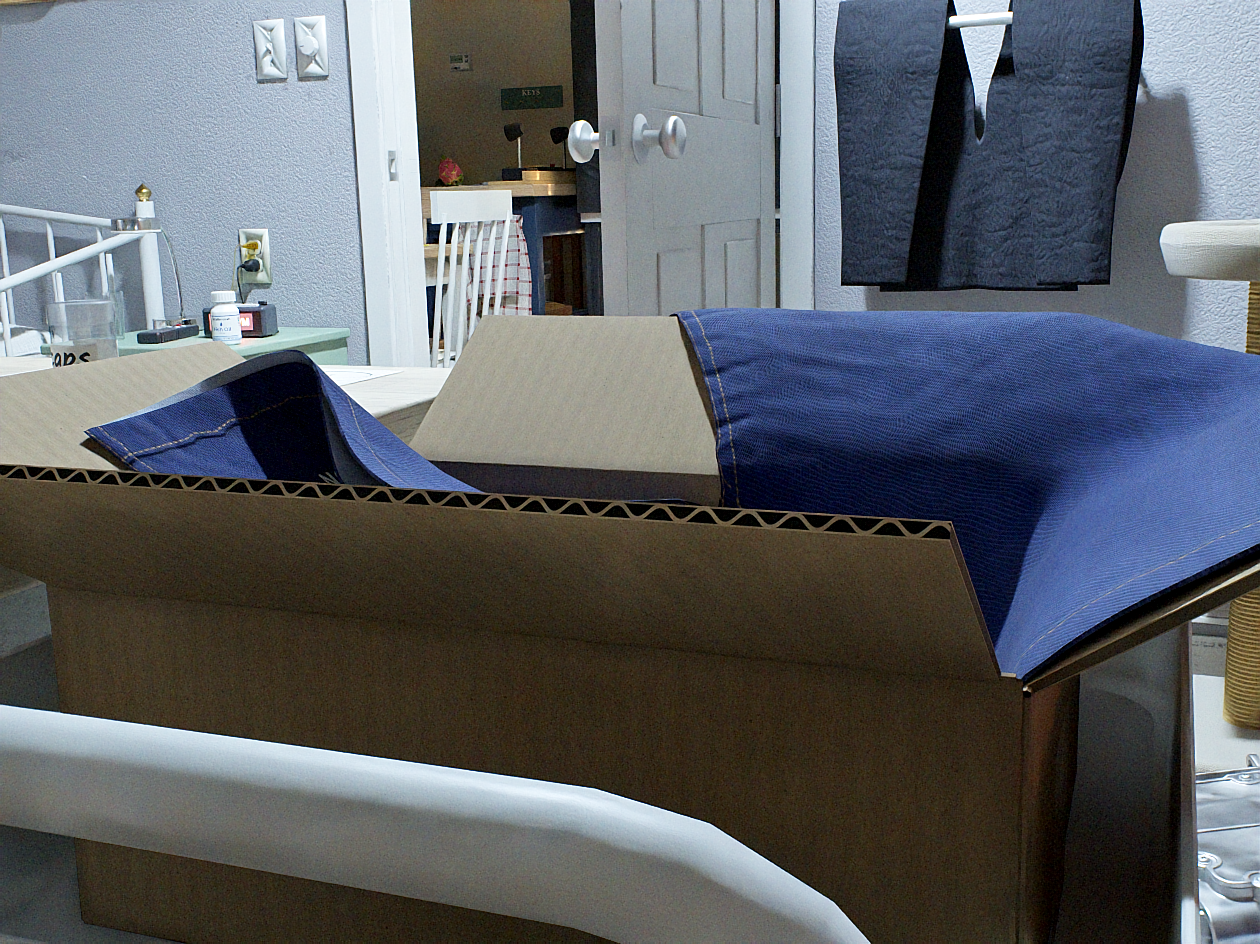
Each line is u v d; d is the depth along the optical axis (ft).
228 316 8.454
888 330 1.717
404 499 0.806
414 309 9.496
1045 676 0.954
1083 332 1.629
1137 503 1.214
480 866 0.609
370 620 1.131
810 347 1.725
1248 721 6.887
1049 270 7.330
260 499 0.849
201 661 1.204
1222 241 6.214
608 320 1.913
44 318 10.501
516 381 1.861
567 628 1.025
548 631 1.047
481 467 1.756
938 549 0.703
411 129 9.420
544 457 1.735
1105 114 7.122
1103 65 7.085
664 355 1.828
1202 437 1.361
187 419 1.605
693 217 6.658
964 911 0.986
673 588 0.866
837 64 7.579
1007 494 1.507
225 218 9.721
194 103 9.632
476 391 1.865
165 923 1.280
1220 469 1.168
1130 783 1.567
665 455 1.684
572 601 0.945
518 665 1.085
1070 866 1.381
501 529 0.814
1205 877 4.109
